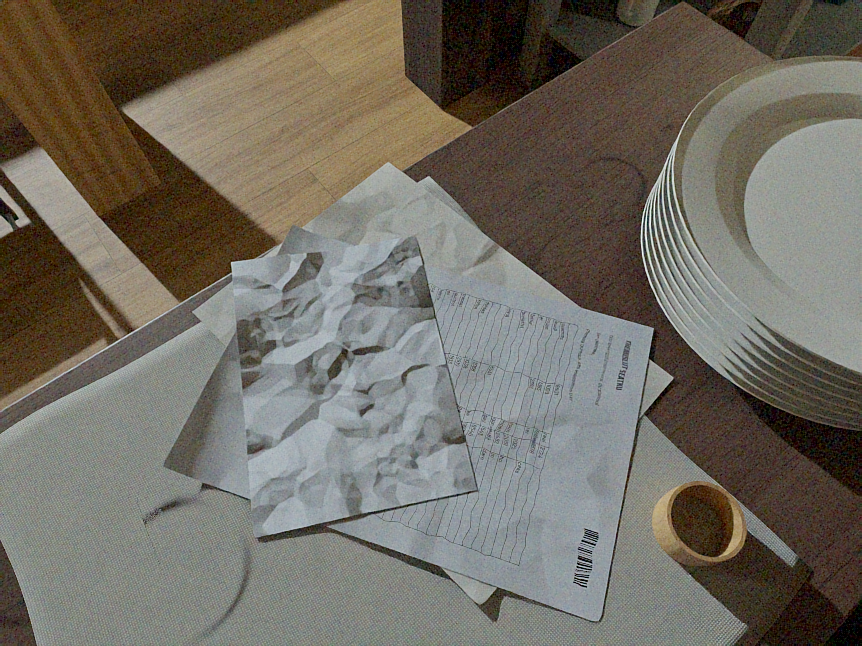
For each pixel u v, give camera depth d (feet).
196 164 5.404
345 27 6.221
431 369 1.448
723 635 1.190
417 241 1.622
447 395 1.418
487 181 1.719
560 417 1.392
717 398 1.416
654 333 1.495
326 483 1.326
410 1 5.061
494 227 1.646
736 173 1.401
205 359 1.472
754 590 1.226
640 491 1.317
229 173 5.352
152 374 1.456
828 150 1.430
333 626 1.205
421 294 1.543
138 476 1.345
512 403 1.409
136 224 5.109
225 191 5.261
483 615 1.211
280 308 1.521
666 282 1.399
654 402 1.413
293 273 1.566
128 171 5.014
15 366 4.523
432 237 1.627
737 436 1.374
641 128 1.804
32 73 4.023
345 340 1.485
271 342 1.480
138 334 1.509
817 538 1.273
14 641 1.202
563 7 5.322
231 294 1.553
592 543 1.269
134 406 1.419
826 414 1.287
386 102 5.729
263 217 5.129
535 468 1.340
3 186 5.310
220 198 5.226
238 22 6.272
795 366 1.193
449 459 1.348
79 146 4.591
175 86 5.854
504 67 5.928
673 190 1.318
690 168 1.356
